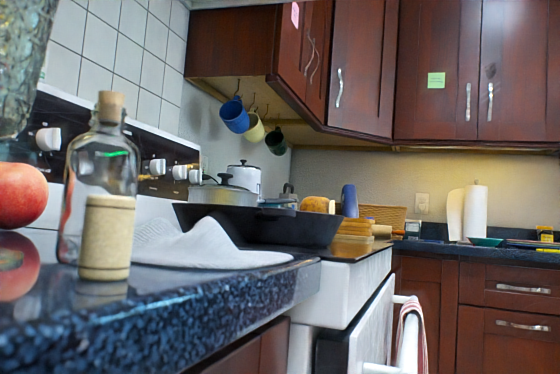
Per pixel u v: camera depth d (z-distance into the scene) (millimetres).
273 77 1334
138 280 206
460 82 2101
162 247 291
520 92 2029
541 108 1996
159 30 1286
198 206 595
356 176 2527
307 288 406
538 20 2038
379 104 2135
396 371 502
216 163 1702
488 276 1702
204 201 1049
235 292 244
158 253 281
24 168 492
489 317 1686
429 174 2410
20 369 113
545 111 1990
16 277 188
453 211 2273
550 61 1996
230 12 1409
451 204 2287
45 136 769
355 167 2534
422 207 2363
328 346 474
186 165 1278
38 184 496
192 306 198
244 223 574
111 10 1088
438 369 1719
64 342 126
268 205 1331
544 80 2004
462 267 1732
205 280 223
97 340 140
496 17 2085
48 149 782
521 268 1671
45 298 151
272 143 1943
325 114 2007
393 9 2197
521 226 2252
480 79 2076
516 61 2048
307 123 1850
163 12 1301
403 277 1793
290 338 467
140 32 1202
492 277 1697
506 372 1657
